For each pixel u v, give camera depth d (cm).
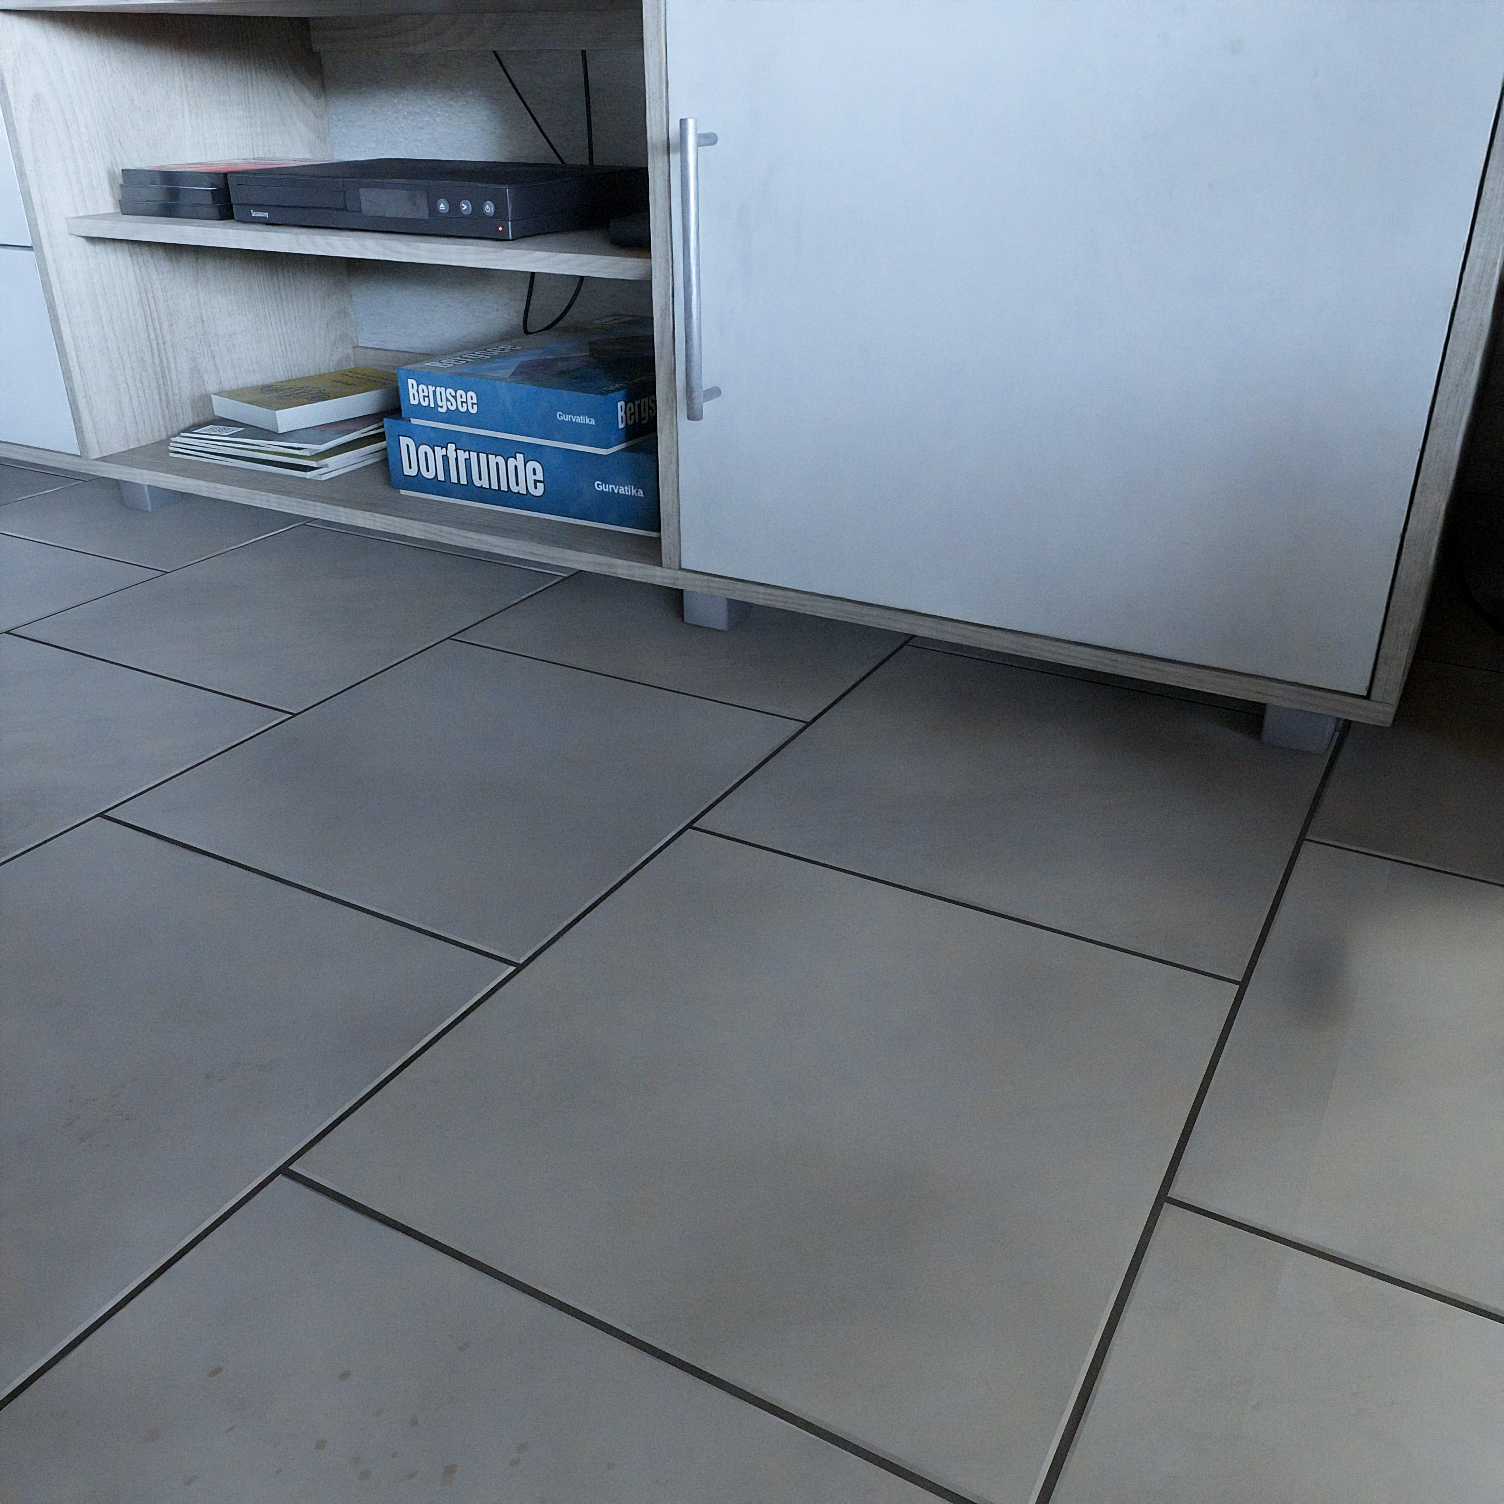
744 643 113.7
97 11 130.6
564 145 151.1
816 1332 52.3
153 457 141.8
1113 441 88.4
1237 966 73.1
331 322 165.3
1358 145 75.3
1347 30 73.4
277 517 145.7
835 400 97.0
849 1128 62.2
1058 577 94.1
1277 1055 66.6
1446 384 77.8
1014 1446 48.0
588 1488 46.7
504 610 121.3
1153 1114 63.0
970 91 84.2
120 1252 56.0
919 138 86.8
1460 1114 62.8
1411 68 72.7
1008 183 85.2
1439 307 76.5
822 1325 52.6
